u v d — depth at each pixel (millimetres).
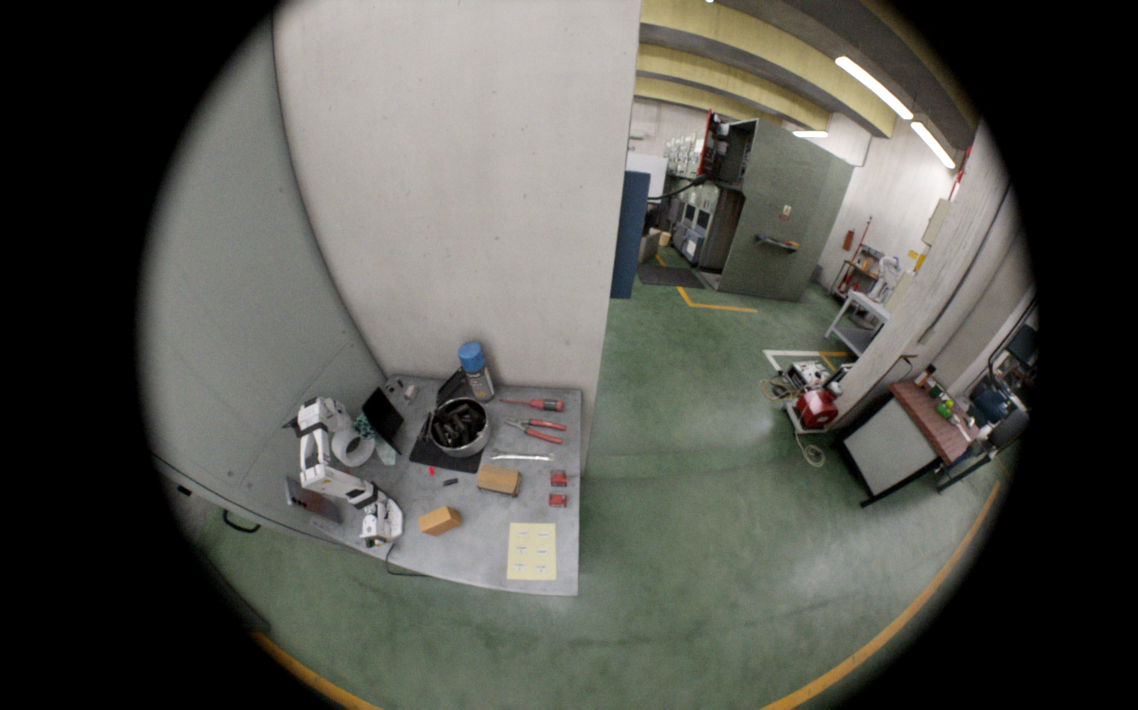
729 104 4625
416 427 587
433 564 335
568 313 580
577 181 396
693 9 1532
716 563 879
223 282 190
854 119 2143
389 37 188
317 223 388
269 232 276
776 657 433
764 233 2750
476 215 429
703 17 1588
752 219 2648
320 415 306
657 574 866
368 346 651
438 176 373
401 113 286
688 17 1621
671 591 794
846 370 1333
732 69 2989
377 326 599
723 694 359
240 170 169
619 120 327
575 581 351
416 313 573
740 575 809
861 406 1274
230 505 151
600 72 275
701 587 793
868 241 3033
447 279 515
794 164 2116
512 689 417
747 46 1749
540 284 531
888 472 822
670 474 1307
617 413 1659
